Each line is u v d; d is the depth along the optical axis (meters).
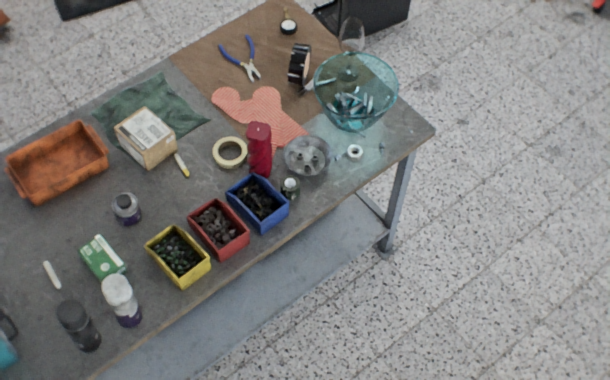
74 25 3.673
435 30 3.711
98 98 2.387
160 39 3.639
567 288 3.005
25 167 2.241
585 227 3.152
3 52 3.574
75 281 2.059
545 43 3.683
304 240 2.846
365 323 2.908
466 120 3.428
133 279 2.066
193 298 2.041
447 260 3.057
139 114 2.244
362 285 2.991
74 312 1.787
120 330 1.989
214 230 2.128
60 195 2.199
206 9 3.749
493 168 3.295
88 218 2.162
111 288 1.821
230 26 2.556
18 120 3.370
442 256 3.066
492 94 3.510
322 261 2.802
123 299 1.837
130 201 2.088
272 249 2.147
